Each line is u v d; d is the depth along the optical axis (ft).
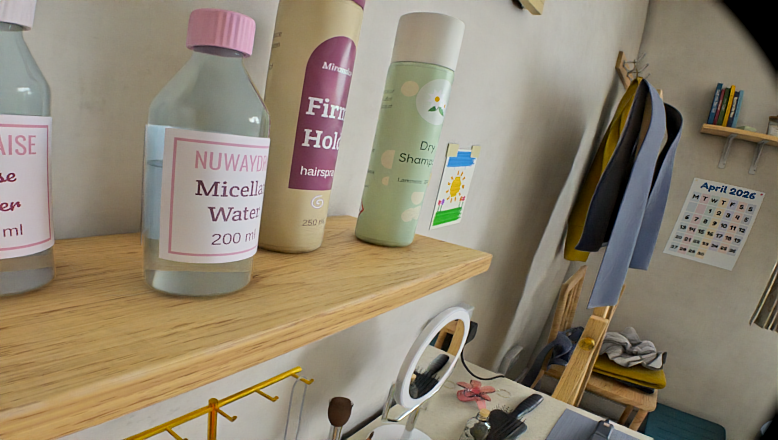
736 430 4.891
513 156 2.600
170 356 0.453
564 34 2.590
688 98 4.902
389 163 1.009
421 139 0.984
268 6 0.954
